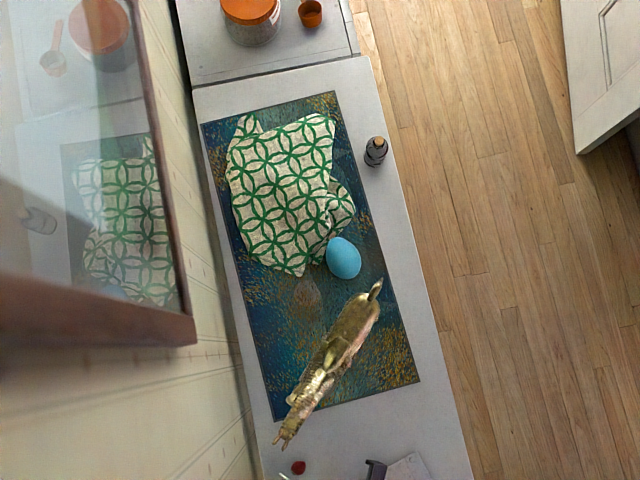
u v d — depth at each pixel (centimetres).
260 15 109.8
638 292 188.9
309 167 109.9
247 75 118.3
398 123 198.7
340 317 90.7
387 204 111.6
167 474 52.2
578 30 191.8
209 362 83.6
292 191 108.0
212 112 114.7
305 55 119.1
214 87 115.7
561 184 195.2
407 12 206.0
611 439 181.0
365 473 103.1
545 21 205.5
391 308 107.9
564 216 193.2
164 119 88.6
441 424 104.5
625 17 164.2
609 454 180.2
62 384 35.0
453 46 203.7
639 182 195.3
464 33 204.7
